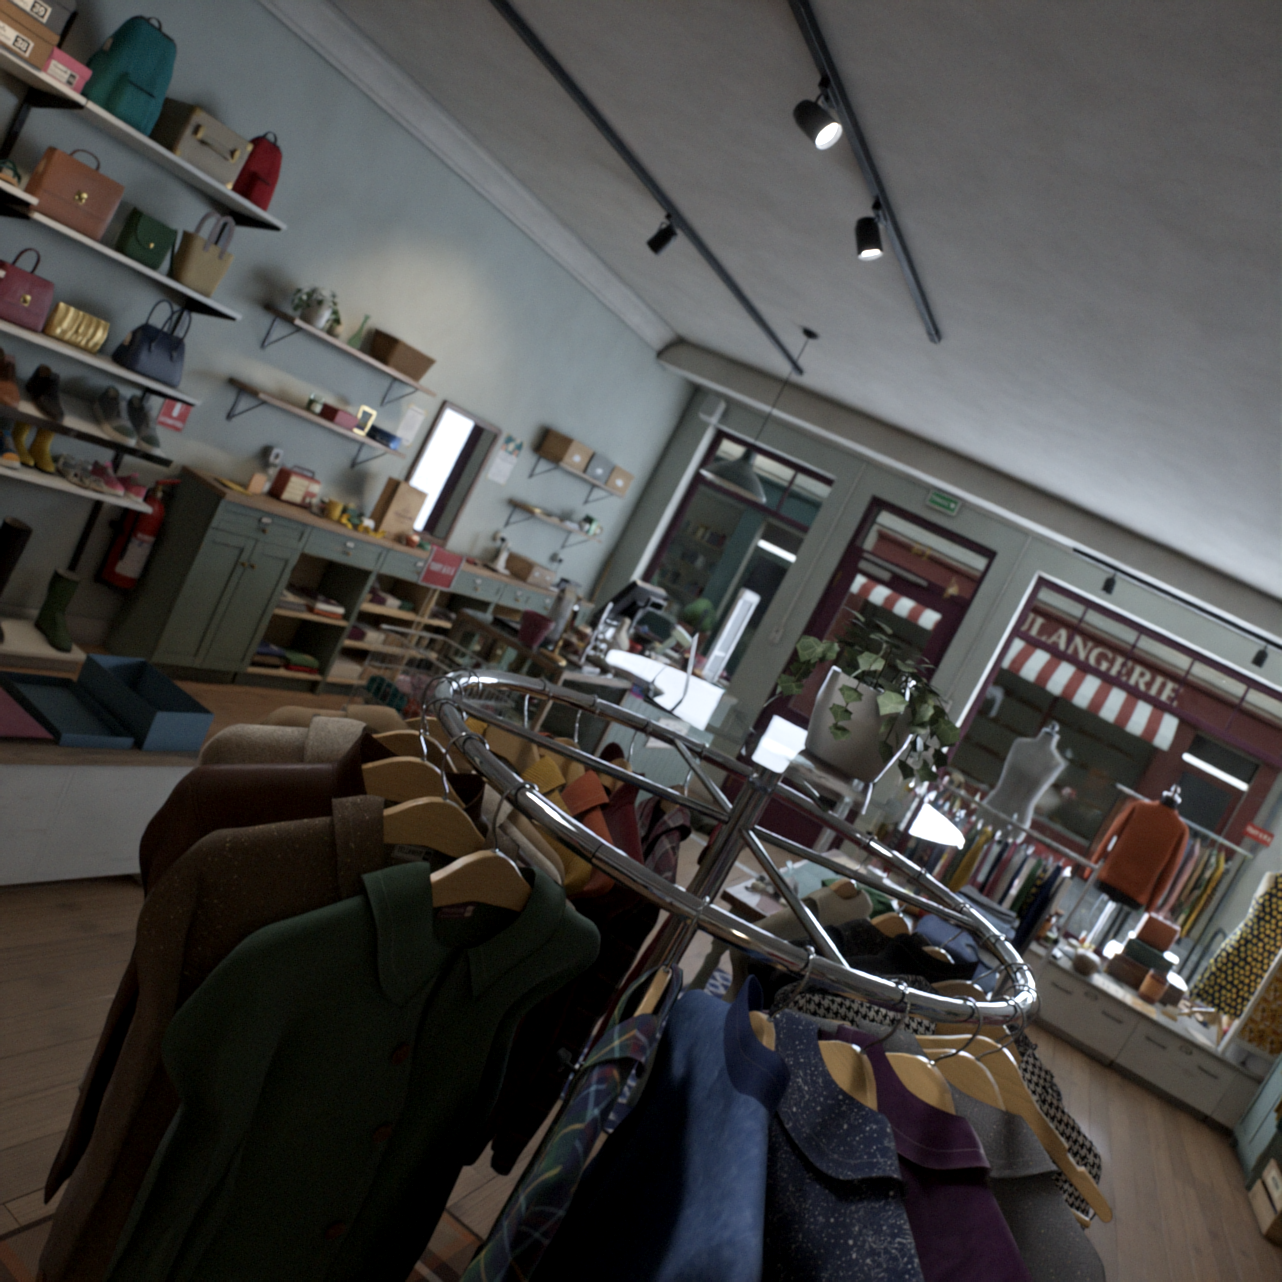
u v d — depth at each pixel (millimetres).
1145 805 6209
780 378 6983
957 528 7225
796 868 3577
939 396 5366
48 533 4044
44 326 3483
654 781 5755
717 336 6660
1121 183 2436
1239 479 4086
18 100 3157
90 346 3632
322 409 4922
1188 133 2088
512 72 3719
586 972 1614
